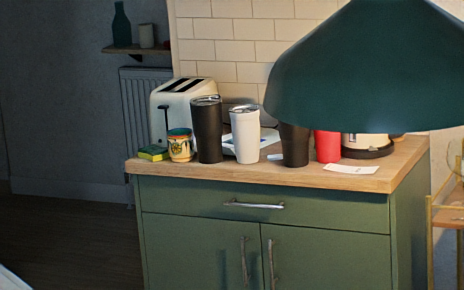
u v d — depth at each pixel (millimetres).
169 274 3673
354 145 3406
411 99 1277
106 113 5720
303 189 3373
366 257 3355
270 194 3425
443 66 1298
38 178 6024
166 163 3510
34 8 5706
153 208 3620
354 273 3388
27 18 5743
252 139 3410
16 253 5289
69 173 5932
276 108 1374
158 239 3649
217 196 3506
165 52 5306
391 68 1295
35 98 5875
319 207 3369
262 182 3378
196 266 3619
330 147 3371
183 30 3837
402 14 1345
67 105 5804
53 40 5718
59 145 5903
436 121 1279
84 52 5662
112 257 5155
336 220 3359
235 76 3808
